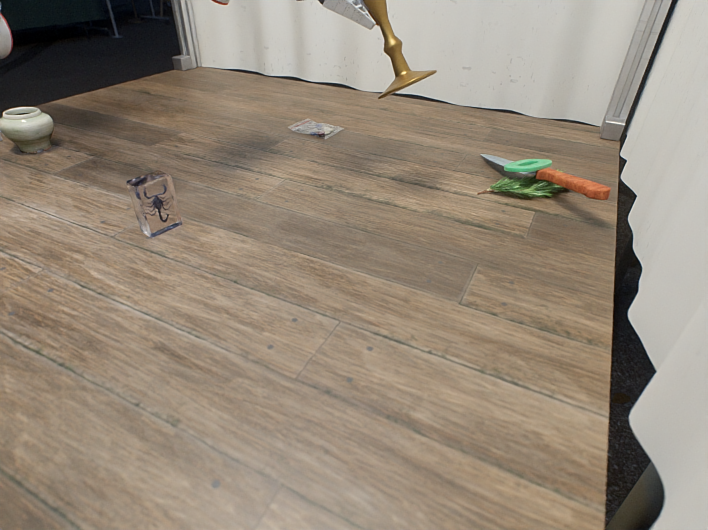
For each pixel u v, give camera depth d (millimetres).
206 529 294
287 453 339
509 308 480
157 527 295
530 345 436
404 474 327
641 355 1390
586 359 423
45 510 302
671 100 637
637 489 675
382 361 416
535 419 368
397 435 353
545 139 910
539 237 600
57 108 1016
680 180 490
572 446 348
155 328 446
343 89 1195
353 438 350
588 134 939
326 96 1137
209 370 403
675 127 542
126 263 534
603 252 573
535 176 693
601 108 966
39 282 502
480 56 1024
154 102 1067
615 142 903
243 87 1193
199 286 501
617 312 1553
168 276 515
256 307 474
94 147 830
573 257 562
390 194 695
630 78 884
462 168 782
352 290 500
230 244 572
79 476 321
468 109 1068
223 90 1165
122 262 536
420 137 906
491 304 485
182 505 306
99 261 536
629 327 1492
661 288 418
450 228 615
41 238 575
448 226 619
